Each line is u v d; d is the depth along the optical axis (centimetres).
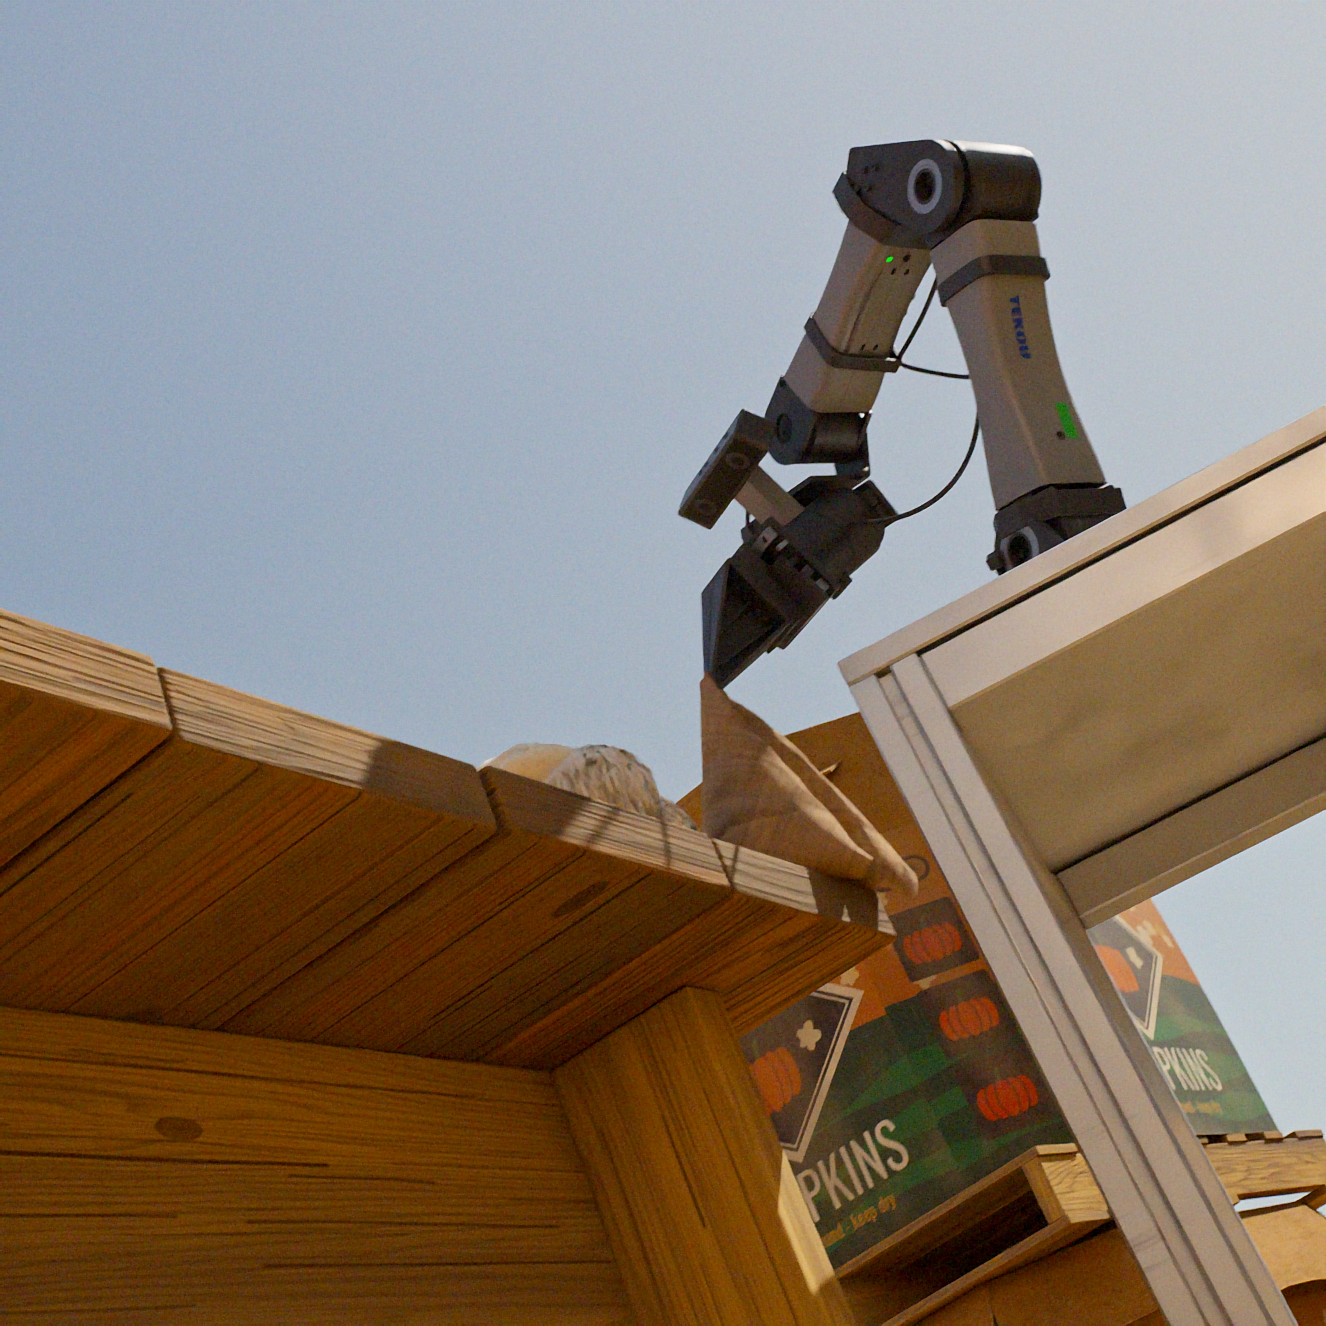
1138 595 96.3
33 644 70.3
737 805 124.9
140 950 87.0
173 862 81.7
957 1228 356.8
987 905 91.7
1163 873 131.4
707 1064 113.0
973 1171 340.7
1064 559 98.3
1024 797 120.9
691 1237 110.2
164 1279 83.9
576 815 97.2
